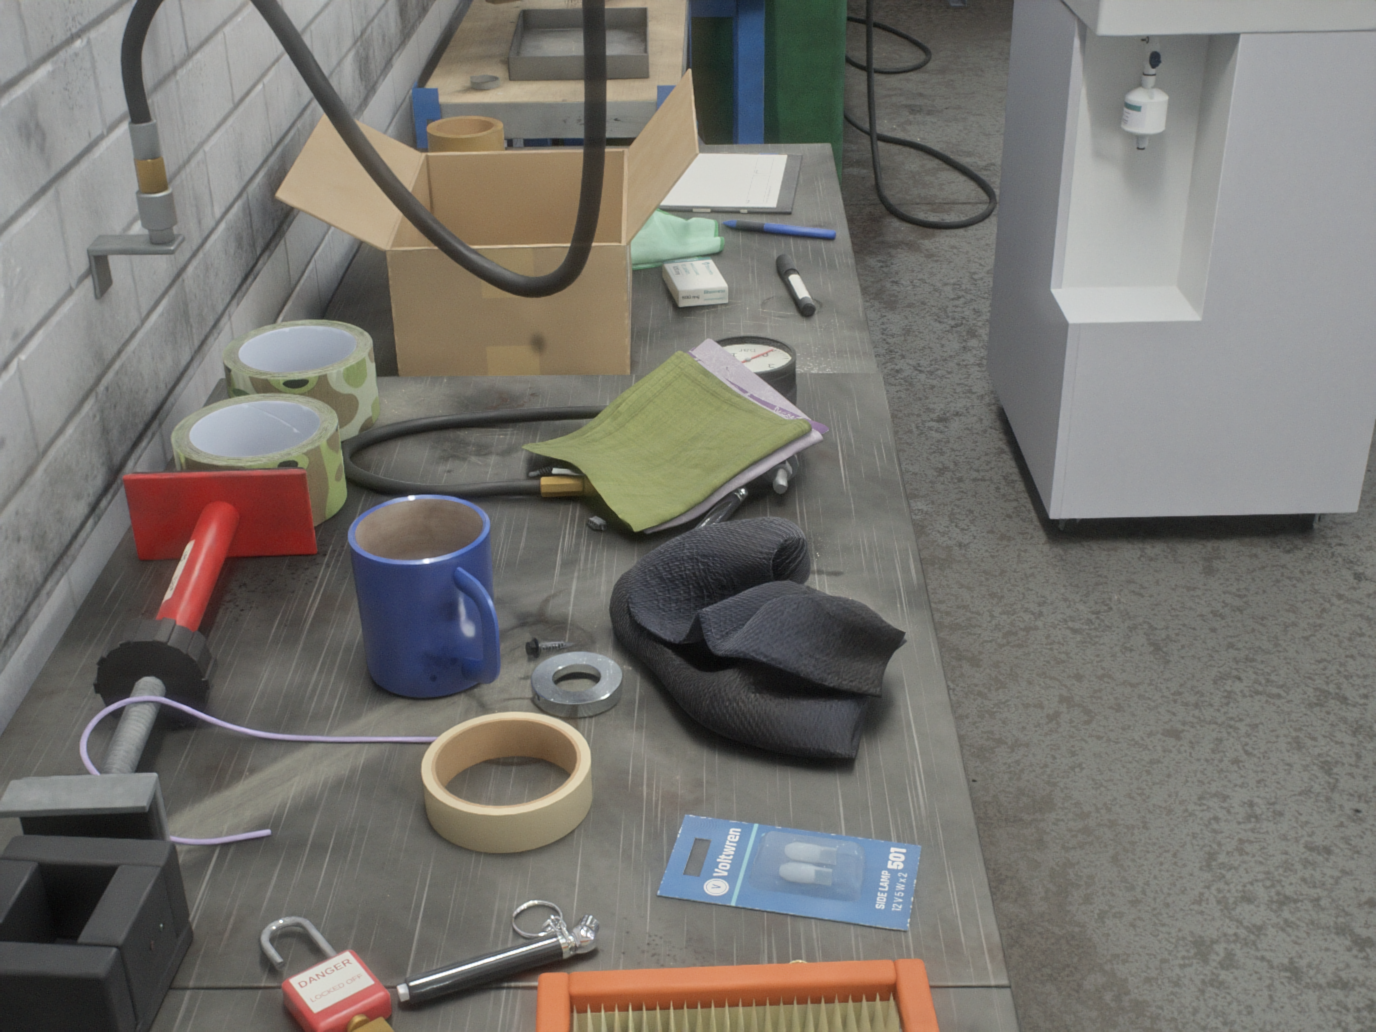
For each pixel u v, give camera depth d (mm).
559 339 1614
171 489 1130
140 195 1191
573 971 810
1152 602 2783
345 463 1255
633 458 1259
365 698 1010
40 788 842
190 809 921
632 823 905
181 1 1426
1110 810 2319
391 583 967
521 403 1367
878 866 870
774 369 1309
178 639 966
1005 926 2125
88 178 1212
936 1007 786
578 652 1030
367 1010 773
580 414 1314
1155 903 2157
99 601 1111
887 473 1251
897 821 903
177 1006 794
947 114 5288
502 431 1323
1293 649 2656
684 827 900
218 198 1527
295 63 1097
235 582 1129
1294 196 2621
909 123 5209
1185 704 2532
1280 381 2770
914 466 3218
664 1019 749
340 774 946
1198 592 2807
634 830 900
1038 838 2271
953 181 4710
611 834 897
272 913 849
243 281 1605
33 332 1112
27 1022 746
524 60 2417
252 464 1150
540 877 869
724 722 948
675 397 1300
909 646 1050
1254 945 2089
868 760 950
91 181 1218
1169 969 2056
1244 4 2478
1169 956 2075
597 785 934
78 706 1008
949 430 3350
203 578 1056
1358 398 2787
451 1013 788
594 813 913
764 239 1986
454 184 1842
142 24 1133
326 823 909
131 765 901
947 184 4688
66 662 1049
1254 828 2282
